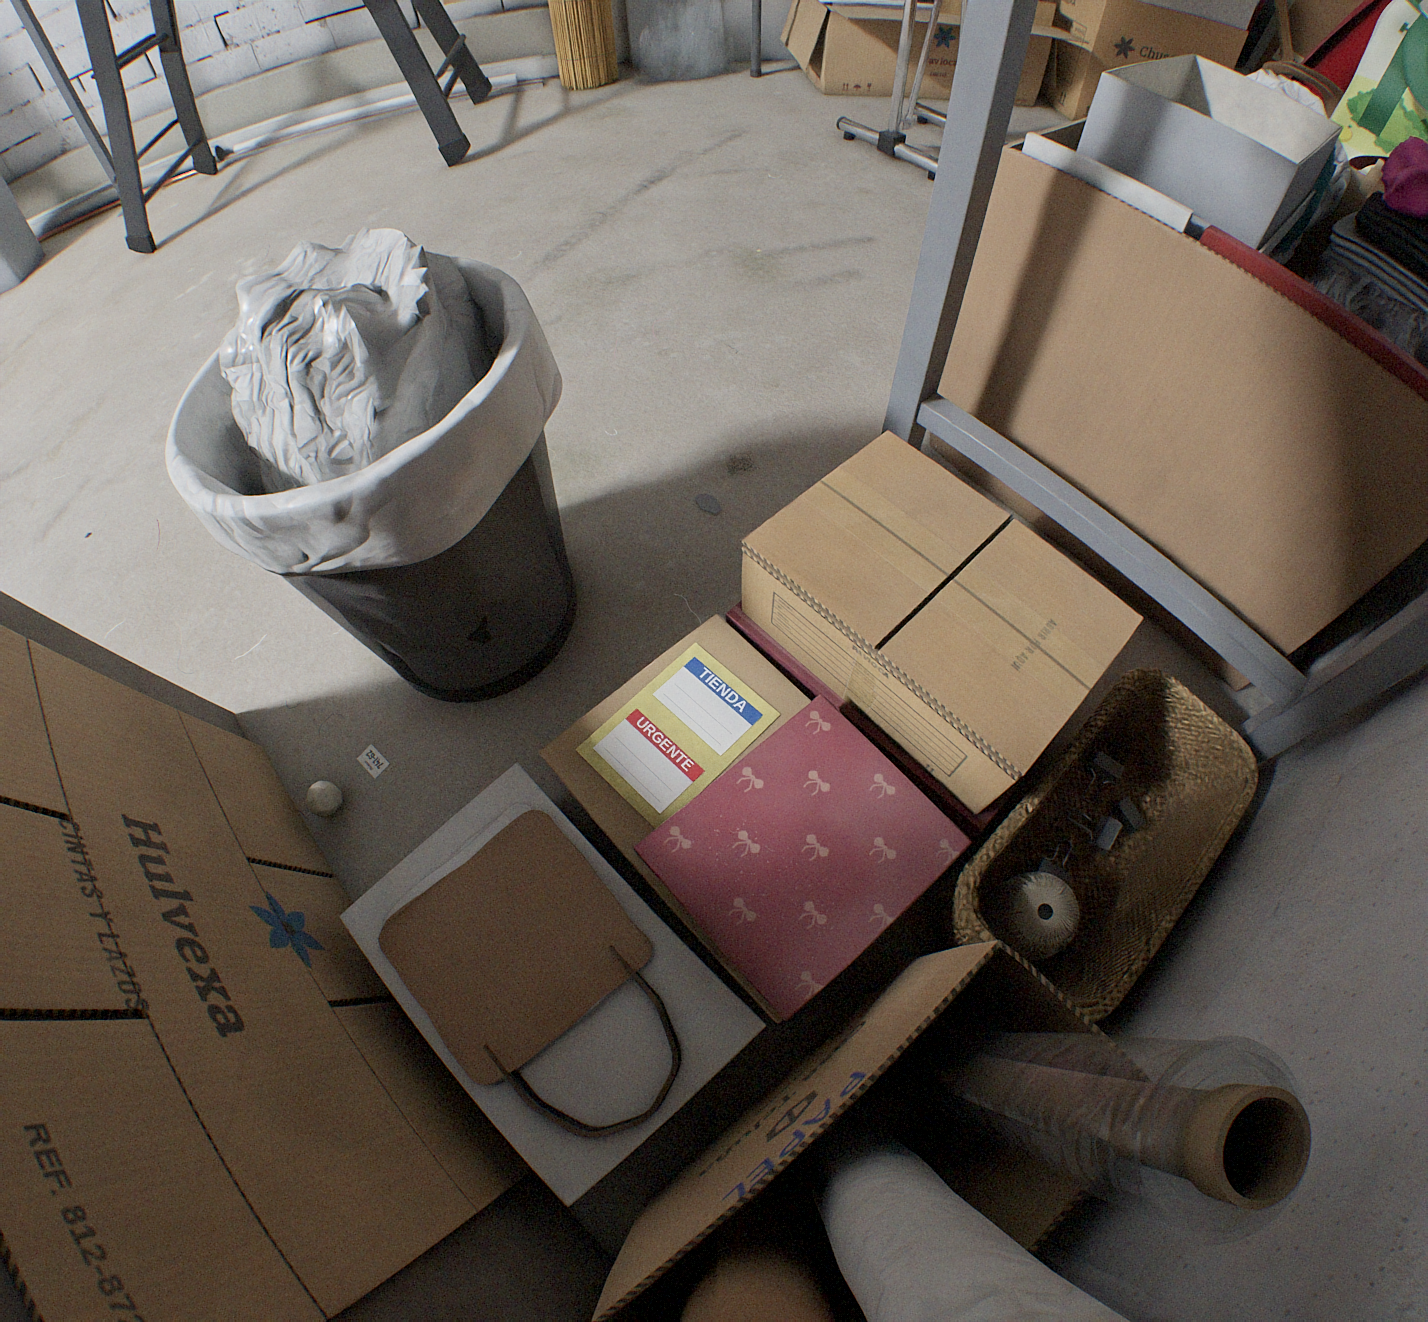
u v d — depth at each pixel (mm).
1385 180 463
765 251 1066
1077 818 629
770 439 855
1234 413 501
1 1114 167
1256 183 390
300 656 723
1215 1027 351
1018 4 313
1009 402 695
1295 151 496
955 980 345
